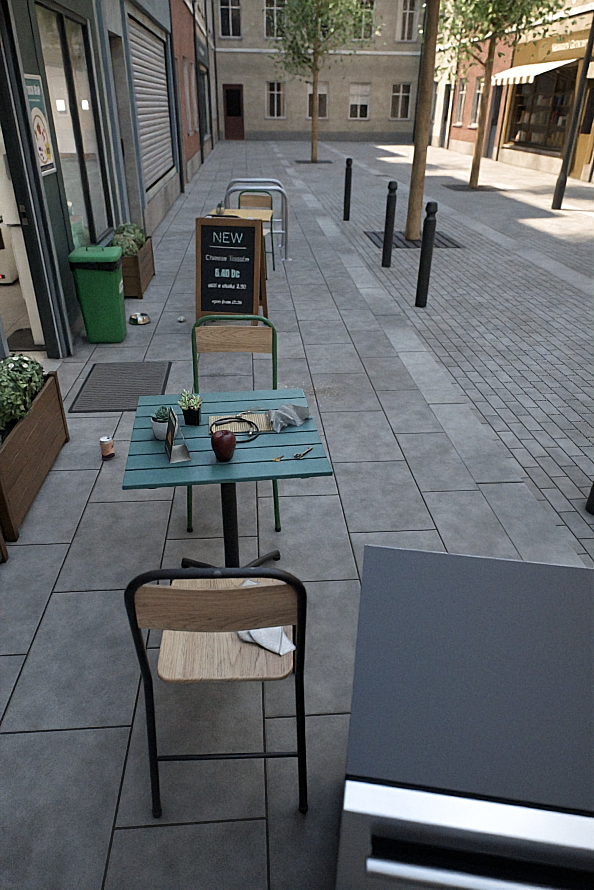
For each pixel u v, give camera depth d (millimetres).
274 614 1284
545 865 799
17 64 3619
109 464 3155
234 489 2081
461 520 2764
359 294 6028
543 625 1101
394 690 975
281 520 2748
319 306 5656
